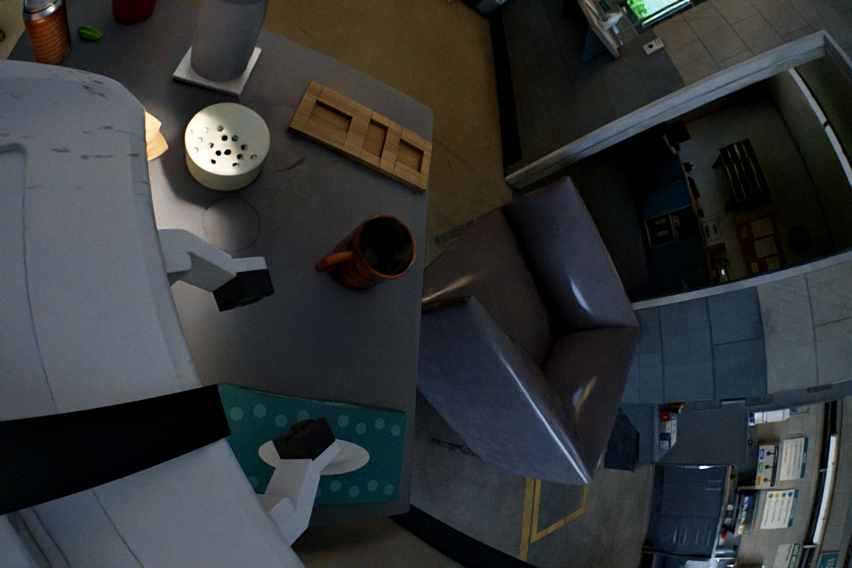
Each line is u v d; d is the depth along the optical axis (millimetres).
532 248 1118
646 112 1292
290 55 459
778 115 2514
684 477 2476
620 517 2206
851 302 480
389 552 383
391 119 566
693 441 1668
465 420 889
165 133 322
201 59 321
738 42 855
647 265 3671
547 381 740
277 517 74
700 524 2098
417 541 426
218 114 330
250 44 343
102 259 52
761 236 2738
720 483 2128
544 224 1063
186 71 335
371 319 458
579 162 2930
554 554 1594
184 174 334
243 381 335
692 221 3548
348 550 375
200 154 311
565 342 1096
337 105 481
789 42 628
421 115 617
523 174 1929
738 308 850
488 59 2352
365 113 513
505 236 1123
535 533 1530
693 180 3271
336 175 472
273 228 398
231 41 308
